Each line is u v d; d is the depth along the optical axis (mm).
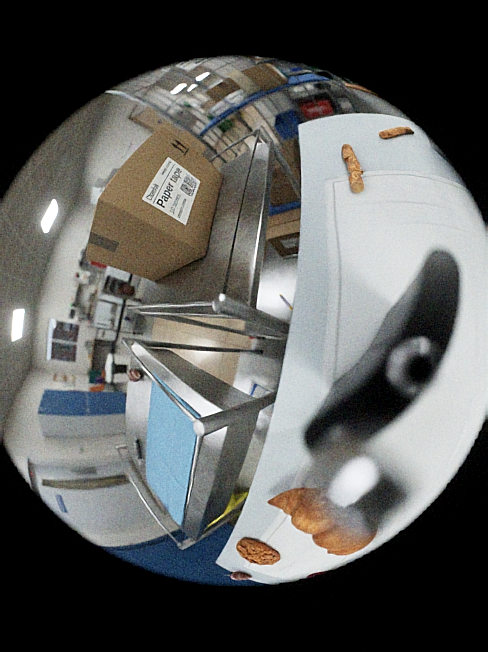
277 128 1165
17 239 832
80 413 1644
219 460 184
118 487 1126
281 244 976
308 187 172
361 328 118
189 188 245
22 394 1326
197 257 291
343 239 138
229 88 334
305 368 144
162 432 281
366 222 122
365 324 116
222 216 281
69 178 1565
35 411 1294
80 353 3564
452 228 56
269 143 246
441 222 65
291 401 145
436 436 51
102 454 1477
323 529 53
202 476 195
